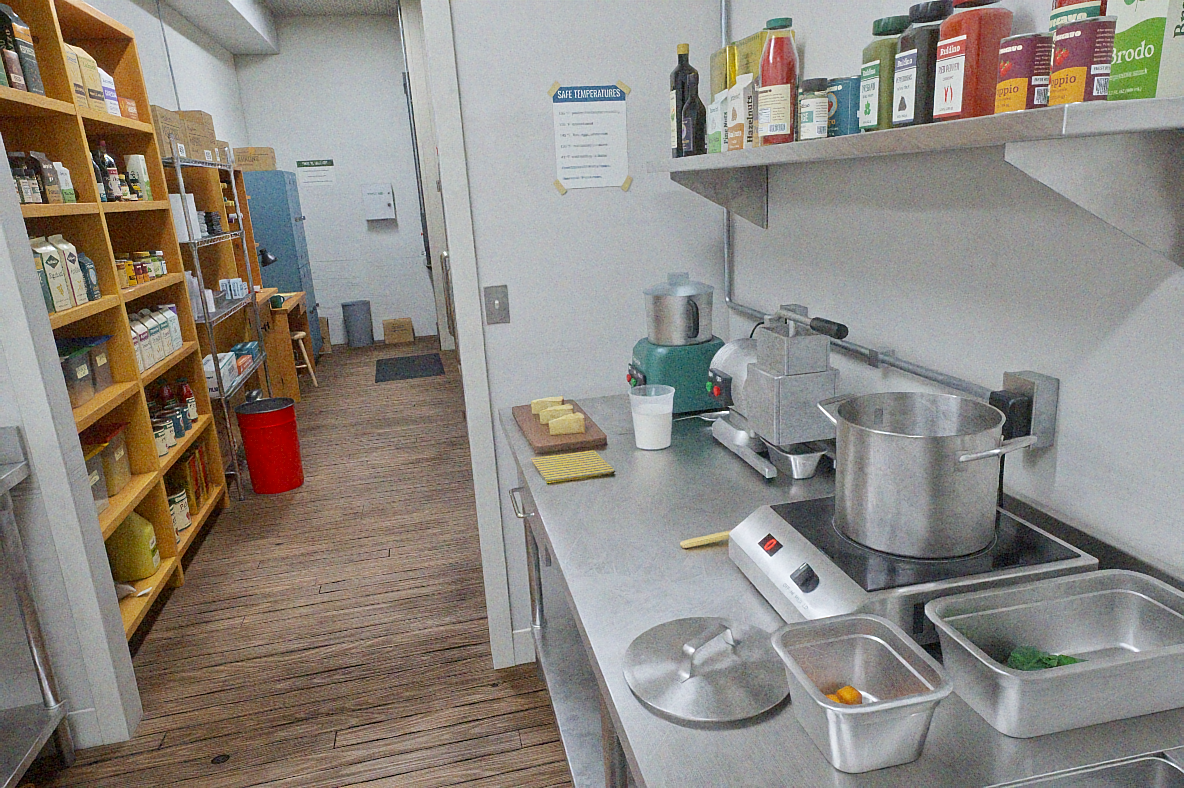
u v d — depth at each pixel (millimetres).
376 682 2636
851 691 978
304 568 3477
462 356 2380
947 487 1093
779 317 1743
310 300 7606
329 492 4348
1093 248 1157
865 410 1289
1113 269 1129
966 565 1106
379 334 8780
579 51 2257
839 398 1311
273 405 4530
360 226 8467
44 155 2718
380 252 8574
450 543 3624
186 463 3721
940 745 917
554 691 2203
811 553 1177
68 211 2728
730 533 1347
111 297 3000
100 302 2895
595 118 2309
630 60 2293
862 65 1472
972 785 858
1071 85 880
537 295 2399
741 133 1720
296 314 6763
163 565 3279
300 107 8075
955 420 1255
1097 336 1167
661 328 2184
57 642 2343
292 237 7080
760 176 2179
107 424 3122
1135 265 1095
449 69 2182
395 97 8240
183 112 4972
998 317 1358
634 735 960
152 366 3419
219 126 6881
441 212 7667
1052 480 1283
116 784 2267
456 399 6103
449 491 4249
